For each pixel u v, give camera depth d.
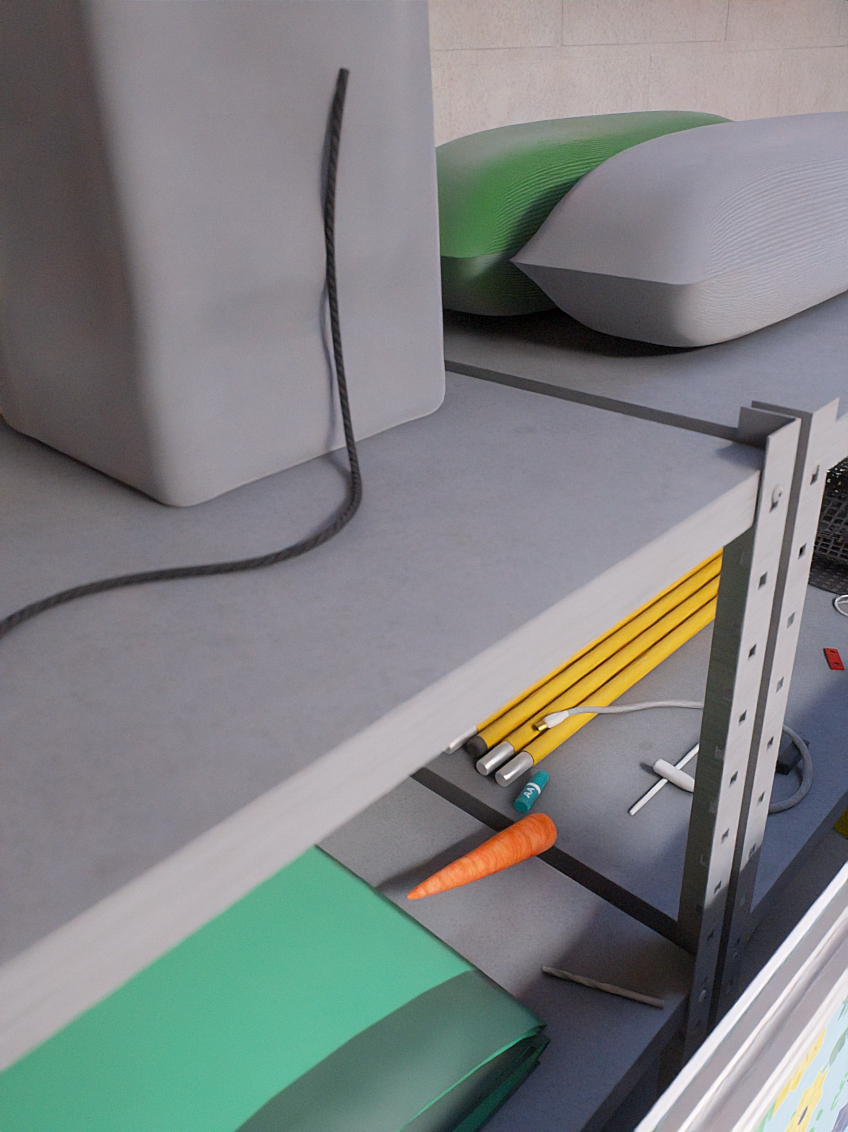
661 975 0.711
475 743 0.930
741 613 0.586
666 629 1.110
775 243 0.646
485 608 0.388
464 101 0.870
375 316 0.549
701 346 0.716
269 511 0.479
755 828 0.682
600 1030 0.673
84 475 0.529
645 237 0.601
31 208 0.488
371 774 0.330
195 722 0.327
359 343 0.545
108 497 0.501
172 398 0.457
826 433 0.547
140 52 0.395
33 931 0.249
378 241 0.514
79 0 0.382
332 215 0.475
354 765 0.321
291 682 0.346
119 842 0.277
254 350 0.495
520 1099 0.630
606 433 0.560
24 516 0.483
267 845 0.300
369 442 0.560
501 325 0.791
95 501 0.497
